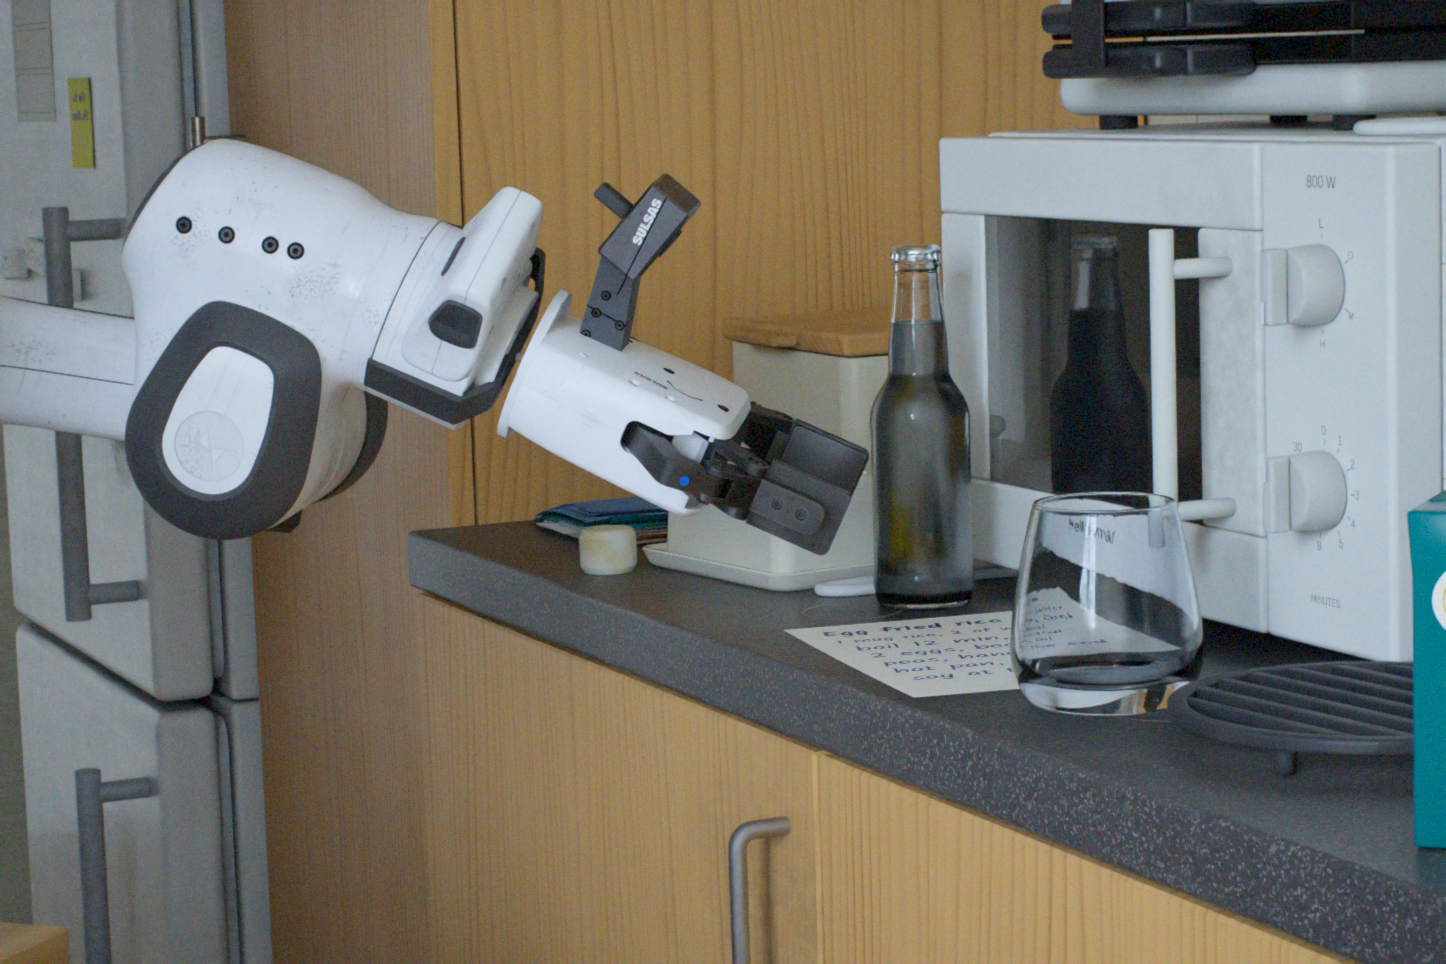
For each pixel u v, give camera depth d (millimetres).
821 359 2146
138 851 2850
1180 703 1467
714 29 2311
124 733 2862
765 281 2346
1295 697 1475
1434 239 1539
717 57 2314
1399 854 1257
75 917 3099
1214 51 1730
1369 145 1541
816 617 1833
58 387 1670
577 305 2290
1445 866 1237
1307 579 1613
